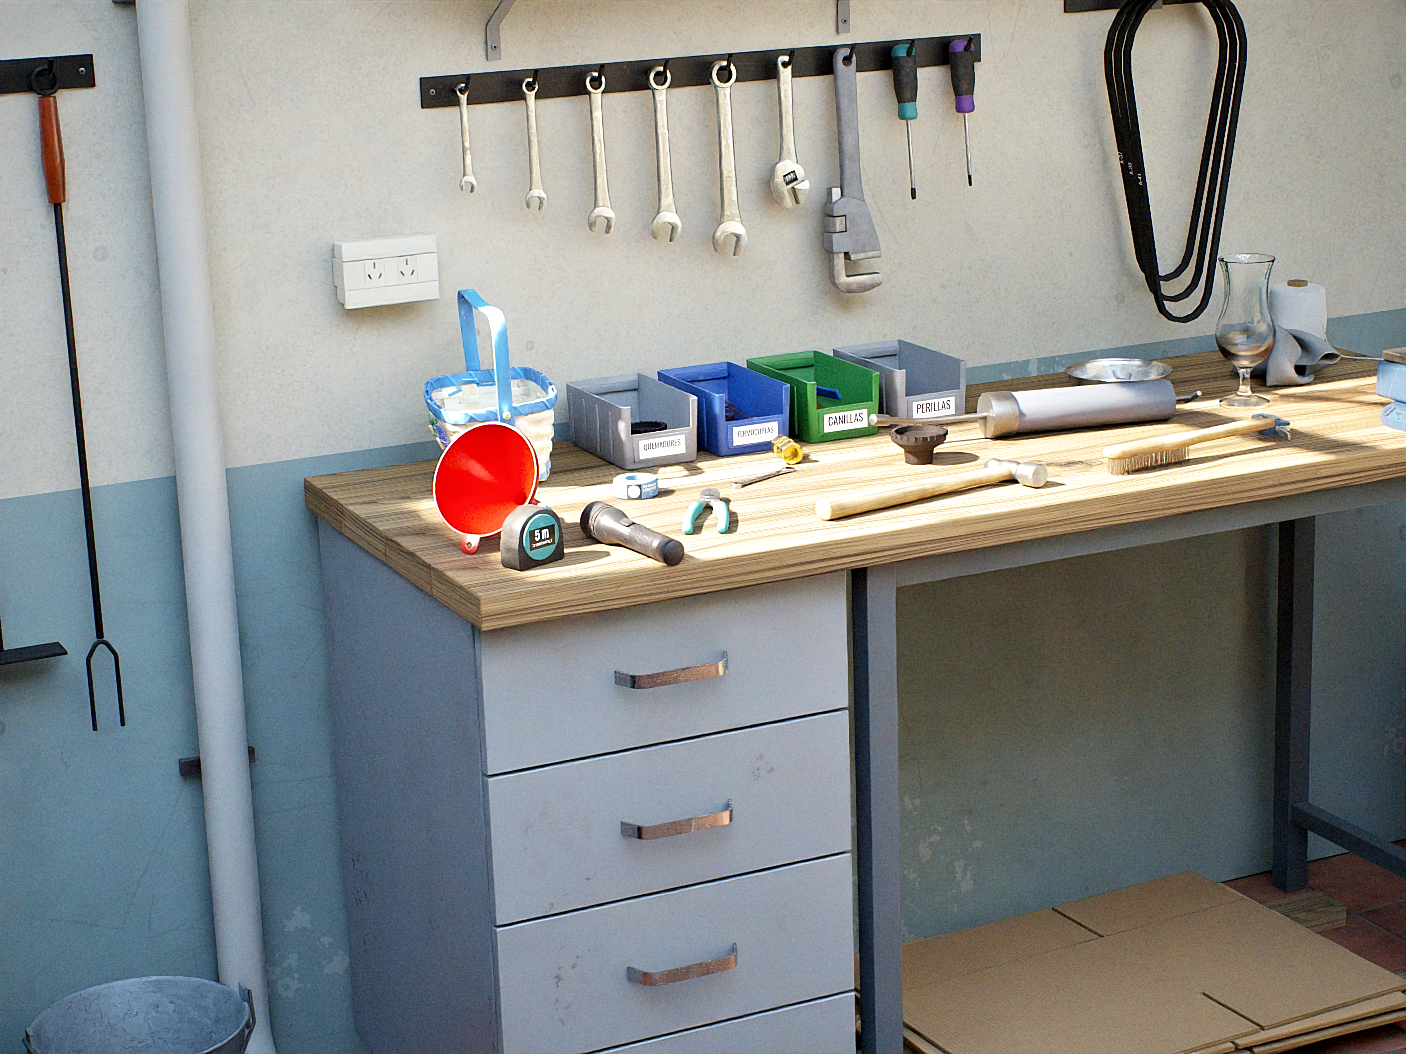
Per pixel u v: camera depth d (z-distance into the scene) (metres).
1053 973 3.965
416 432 3.687
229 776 3.596
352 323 3.614
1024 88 3.978
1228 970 3.956
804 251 3.881
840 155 3.833
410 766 3.398
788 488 3.467
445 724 3.252
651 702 3.219
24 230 3.403
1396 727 4.554
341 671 3.609
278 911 3.753
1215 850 4.444
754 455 3.642
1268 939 4.055
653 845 3.263
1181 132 4.112
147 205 3.462
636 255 3.770
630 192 3.745
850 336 3.943
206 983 3.626
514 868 3.189
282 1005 3.786
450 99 3.600
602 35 3.678
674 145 3.758
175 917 3.689
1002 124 3.975
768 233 3.850
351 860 3.692
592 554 3.199
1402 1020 3.951
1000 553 3.380
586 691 3.179
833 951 3.408
